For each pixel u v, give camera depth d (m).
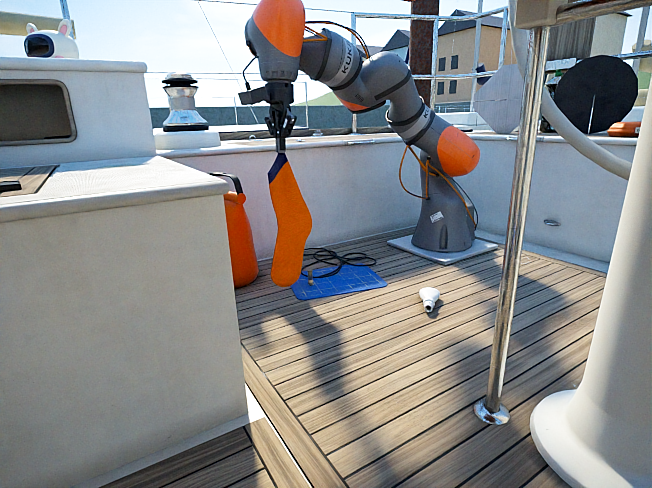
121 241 0.524
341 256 1.497
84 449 0.567
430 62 5.380
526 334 0.924
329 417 0.686
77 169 0.797
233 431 0.661
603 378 0.540
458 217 1.456
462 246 1.468
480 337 0.919
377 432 0.650
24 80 0.889
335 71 1.051
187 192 0.545
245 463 0.597
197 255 0.585
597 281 1.201
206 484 0.563
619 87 1.476
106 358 0.552
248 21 0.959
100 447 0.579
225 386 0.669
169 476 0.578
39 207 0.458
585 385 0.583
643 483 0.510
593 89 1.503
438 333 0.943
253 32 0.922
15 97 1.171
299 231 1.121
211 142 1.413
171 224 0.553
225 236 0.601
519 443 0.617
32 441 0.526
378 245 1.612
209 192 0.562
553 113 0.770
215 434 0.663
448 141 1.323
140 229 0.533
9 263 0.463
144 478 0.575
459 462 0.587
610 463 0.535
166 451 0.630
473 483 0.552
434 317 1.019
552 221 1.497
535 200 1.543
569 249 1.463
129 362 0.571
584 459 0.554
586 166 1.357
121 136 1.030
